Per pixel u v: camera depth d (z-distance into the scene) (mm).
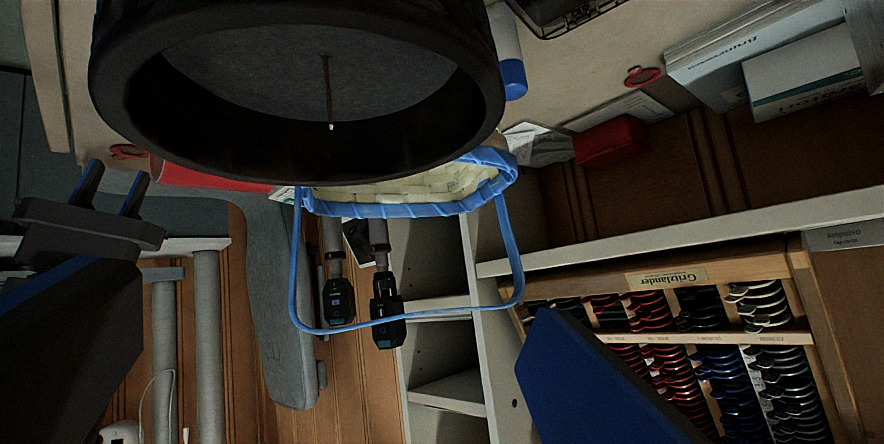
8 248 1189
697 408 446
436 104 196
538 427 81
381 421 1153
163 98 143
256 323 1351
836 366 338
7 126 1220
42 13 241
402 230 751
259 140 189
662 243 375
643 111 519
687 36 363
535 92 433
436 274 788
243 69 156
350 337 1299
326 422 1430
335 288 575
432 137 199
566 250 452
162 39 87
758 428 410
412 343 712
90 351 53
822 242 386
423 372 715
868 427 424
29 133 1255
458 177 435
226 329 2024
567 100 464
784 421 387
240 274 2124
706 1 316
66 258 368
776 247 339
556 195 720
